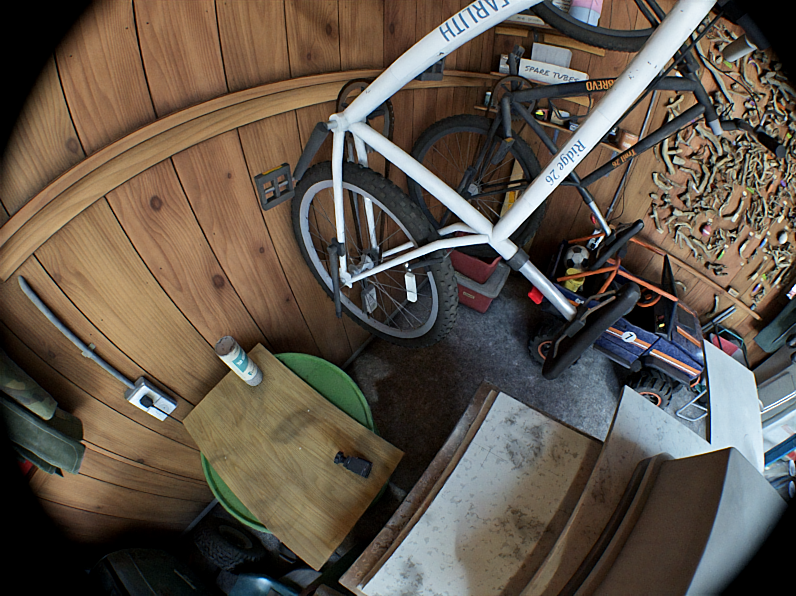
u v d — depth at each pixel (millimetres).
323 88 683
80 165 218
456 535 387
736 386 529
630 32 379
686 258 1408
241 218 701
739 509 123
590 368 1741
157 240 493
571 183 788
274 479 543
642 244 1418
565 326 472
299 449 611
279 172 516
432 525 402
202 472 867
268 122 620
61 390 289
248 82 501
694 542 135
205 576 551
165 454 664
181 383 690
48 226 212
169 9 221
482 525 399
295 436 635
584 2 764
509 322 2044
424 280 2260
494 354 1843
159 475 640
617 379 1659
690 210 1225
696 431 1243
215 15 314
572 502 412
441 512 422
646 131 1163
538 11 480
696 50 612
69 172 201
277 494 516
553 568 286
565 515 393
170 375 642
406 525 415
